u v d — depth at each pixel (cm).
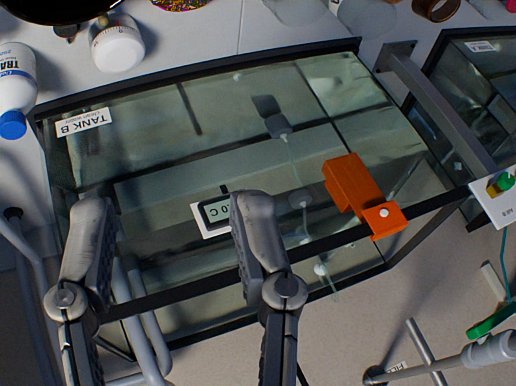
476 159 60.1
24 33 40.4
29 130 54.0
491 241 86.9
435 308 77.5
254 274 11.0
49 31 41.9
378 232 46.6
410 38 69.4
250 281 10.9
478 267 83.1
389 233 47.8
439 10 63.2
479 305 78.5
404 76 69.8
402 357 71.9
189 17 49.1
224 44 55.8
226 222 44.9
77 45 45.6
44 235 75.7
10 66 38.0
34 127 53.3
